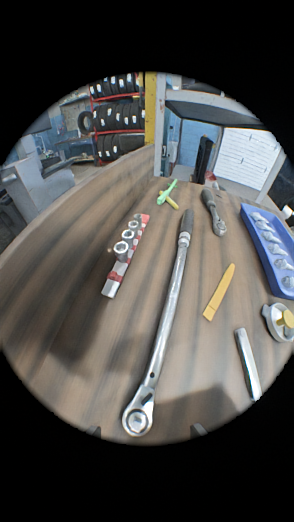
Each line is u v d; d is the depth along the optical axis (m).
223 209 0.347
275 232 0.295
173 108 0.578
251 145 2.289
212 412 0.097
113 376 0.124
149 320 0.166
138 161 0.297
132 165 0.270
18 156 2.751
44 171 0.626
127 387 0.117
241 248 0.251
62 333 0.148
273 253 0.238
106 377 0.122
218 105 0.272
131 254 0.227
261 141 2.108
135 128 2.534
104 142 2.847
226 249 0.247
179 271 0.190
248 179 2.921
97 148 2.967
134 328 0.159
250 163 2.605
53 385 0.107
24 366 0.091
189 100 0.290
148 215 0.295
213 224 0.282
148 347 0.145
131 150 1.562
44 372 0.114
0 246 0.420
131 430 0.081
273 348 0.130
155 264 0.221
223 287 0.191
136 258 0.229
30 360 0.100
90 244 0.194
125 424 0.085
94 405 0.102
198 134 2.656
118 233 0.268
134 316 0.169
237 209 0.356
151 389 0.106
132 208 0.327
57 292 0.140
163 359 0.137
